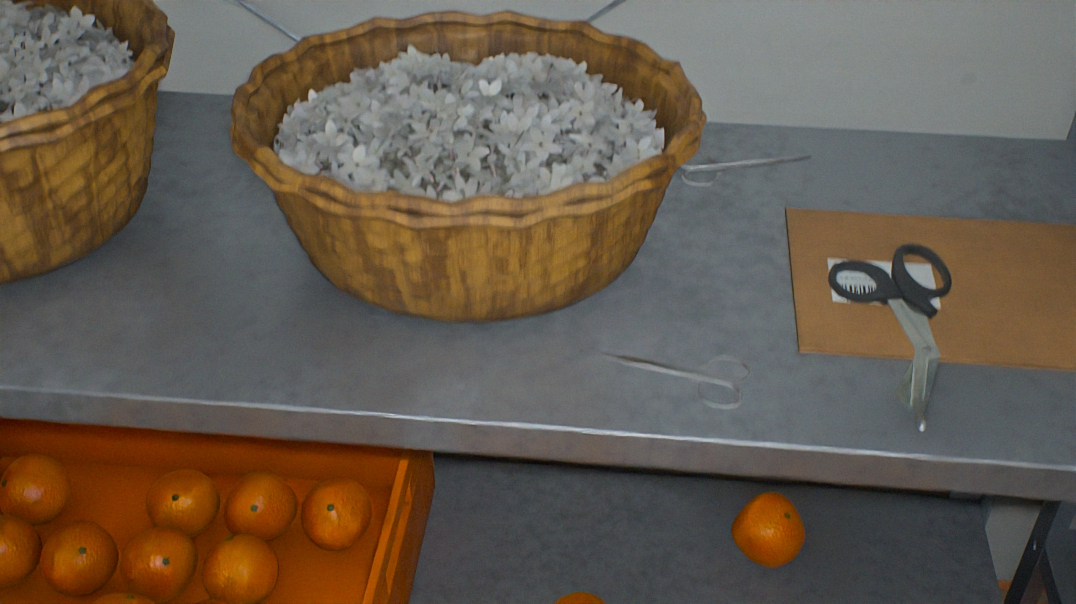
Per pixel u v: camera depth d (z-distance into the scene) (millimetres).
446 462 1363
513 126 819
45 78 840
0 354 817
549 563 1253
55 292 869
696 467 773
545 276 800
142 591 1166
